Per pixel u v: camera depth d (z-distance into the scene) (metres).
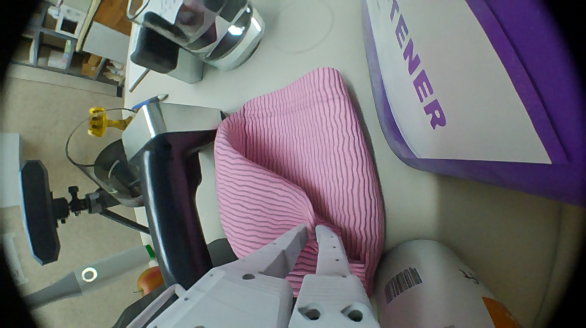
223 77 0.162
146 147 0.093
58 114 0.554
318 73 0.100
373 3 0.056
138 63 0.115
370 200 0.100
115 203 0.166
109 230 0.771
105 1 0.792
